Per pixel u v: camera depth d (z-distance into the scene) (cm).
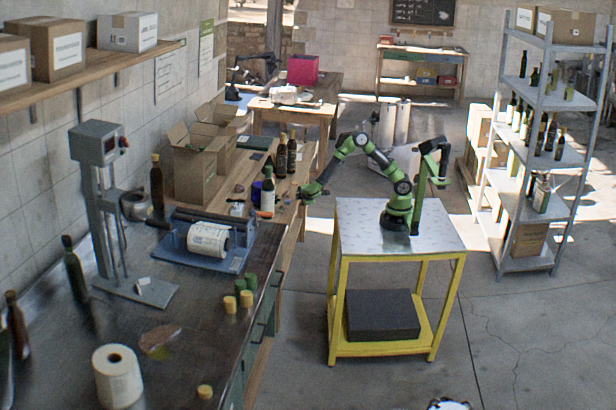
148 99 222.5
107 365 81.8
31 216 122.4
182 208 183.8
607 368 168.5
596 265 262.5
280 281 174.8
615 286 231.4
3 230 106.0
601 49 251.8
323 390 168.3
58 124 145.3
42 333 97.9
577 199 256.9
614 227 314.4
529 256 275.2
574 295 231.7
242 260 164.4
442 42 792.5
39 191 129.5
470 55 727.9
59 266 127.3
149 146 223.7
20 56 97.3
